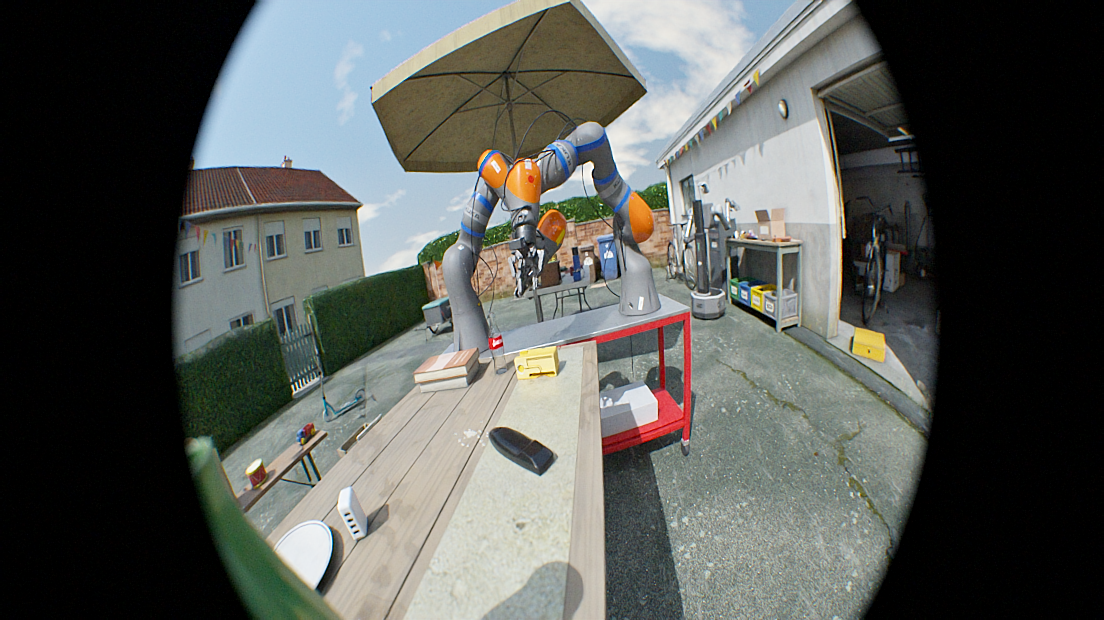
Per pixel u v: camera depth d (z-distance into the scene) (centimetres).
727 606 55.7
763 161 239.9
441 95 167.1
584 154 102.6
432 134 213.1
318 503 36.1
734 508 90.5
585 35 128.4
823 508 60.4
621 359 271.4
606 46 137.7
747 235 275.0
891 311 130.6
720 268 354.1
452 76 155.0
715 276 376.3
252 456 152.4
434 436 60.8
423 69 123.2
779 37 123.0
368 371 417.5
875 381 88.1
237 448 157.9
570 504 37.2
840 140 242.0
